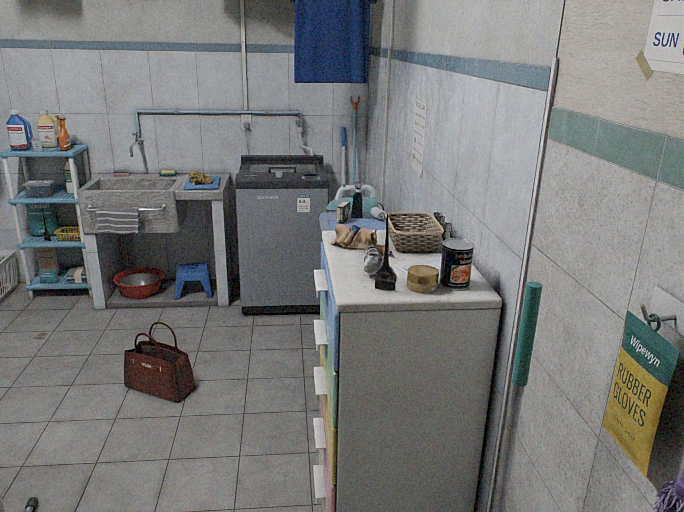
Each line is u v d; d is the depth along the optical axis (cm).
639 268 95.0
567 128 118.5
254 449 251.4
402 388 157.5
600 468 107.9
